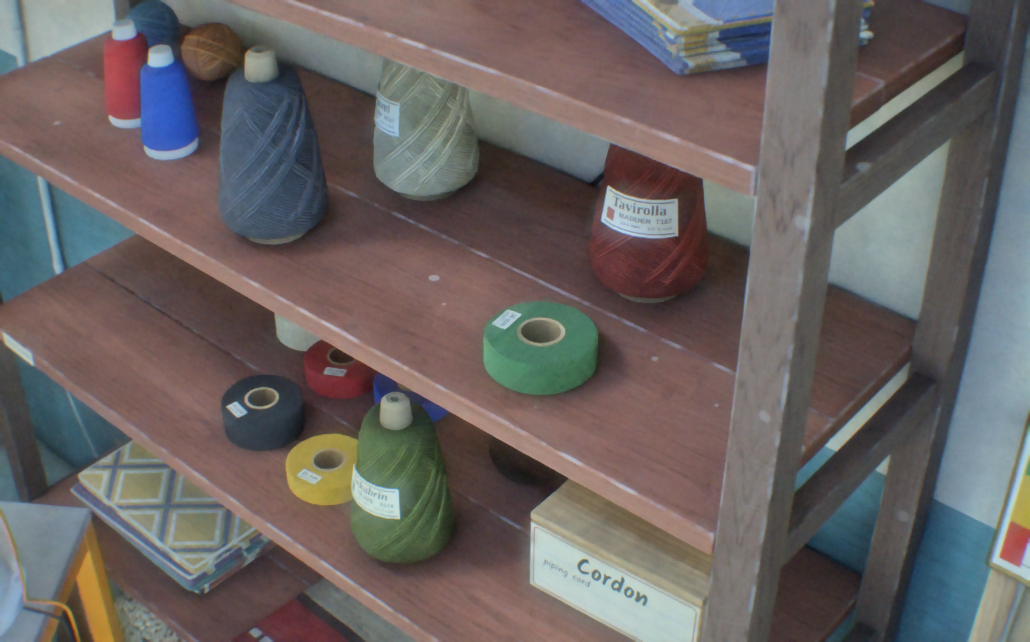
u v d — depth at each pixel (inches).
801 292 33.65
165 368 67.50
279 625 71.23
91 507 76.63
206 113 62.25
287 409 62.34
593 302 49.51
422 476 53.97
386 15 40.73
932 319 46.11
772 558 39.50
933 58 39.40
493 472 61.26
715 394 45.08
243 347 68.96
